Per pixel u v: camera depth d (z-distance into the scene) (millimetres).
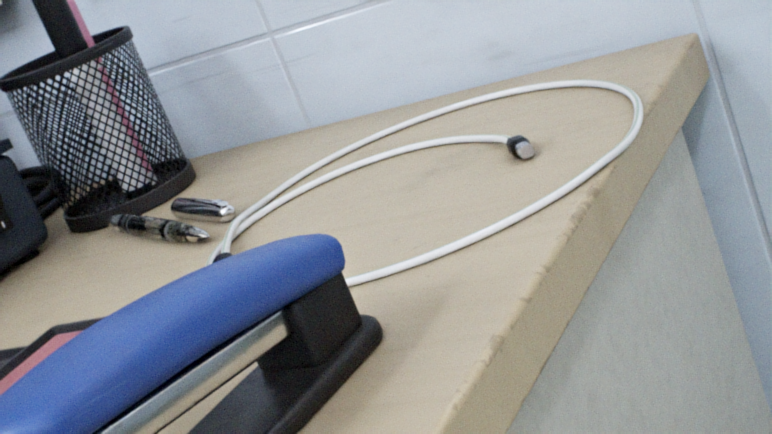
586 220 462
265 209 611
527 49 685
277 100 769
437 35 704
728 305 649
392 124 688
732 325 650
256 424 372
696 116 662
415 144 618
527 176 518
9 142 697
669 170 603
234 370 368
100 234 703
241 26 755
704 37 642
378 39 721
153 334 334
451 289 435
